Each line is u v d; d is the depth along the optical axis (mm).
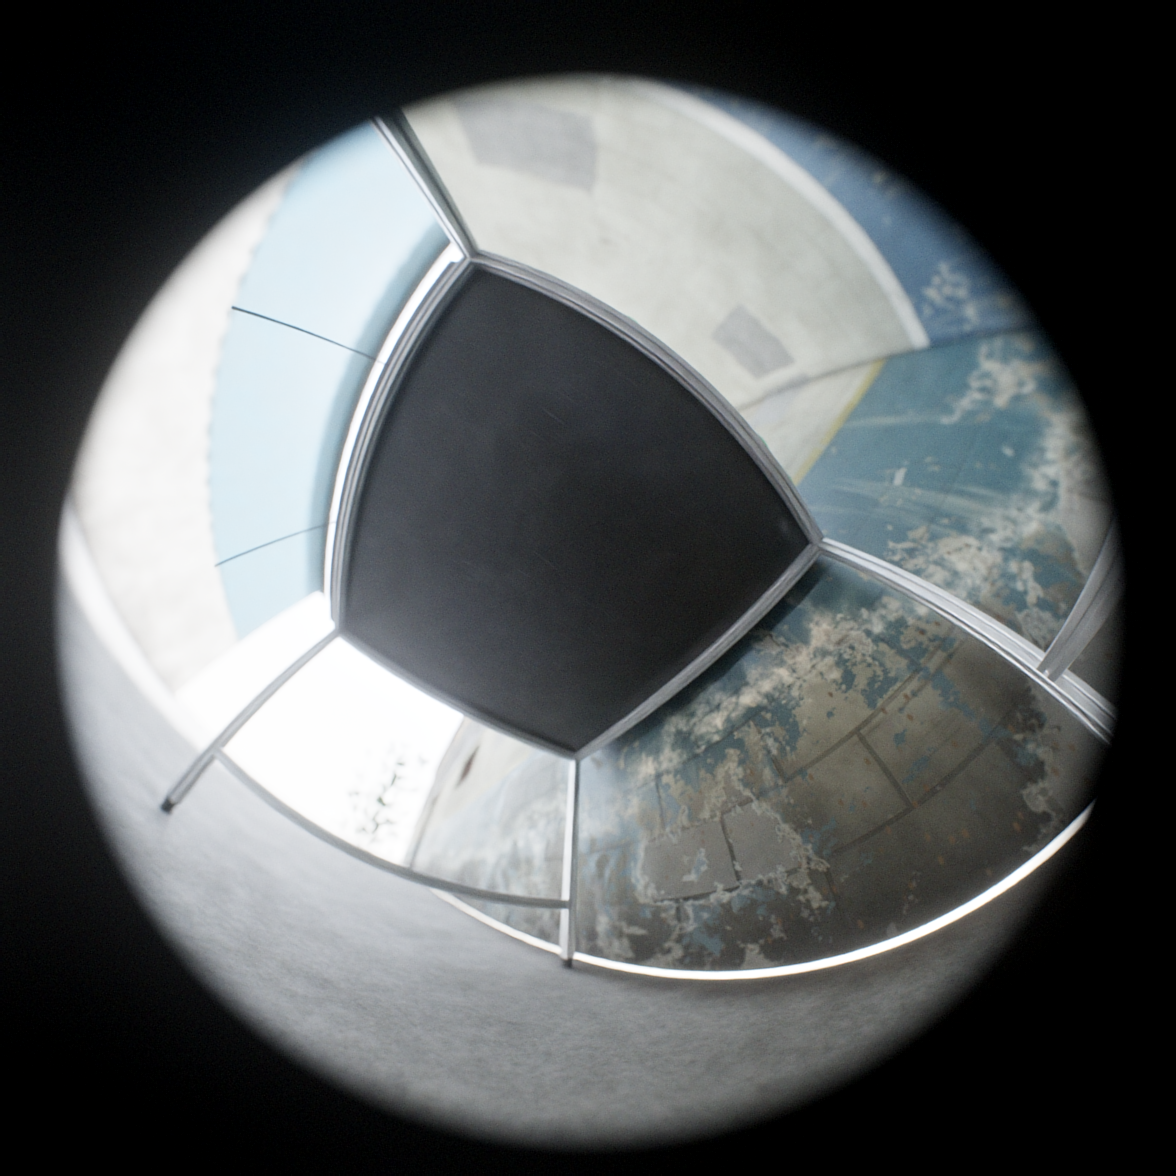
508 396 406
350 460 425
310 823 278
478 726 5502
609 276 1000
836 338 518
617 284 1064
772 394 1320
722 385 1666
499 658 755
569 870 598
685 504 521
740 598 638
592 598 646
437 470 479
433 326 297
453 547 576
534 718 905
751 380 1348
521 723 926
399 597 648
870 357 450
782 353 893
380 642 740
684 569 601
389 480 479
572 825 747
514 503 526
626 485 505
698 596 638
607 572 610
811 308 468
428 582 624
